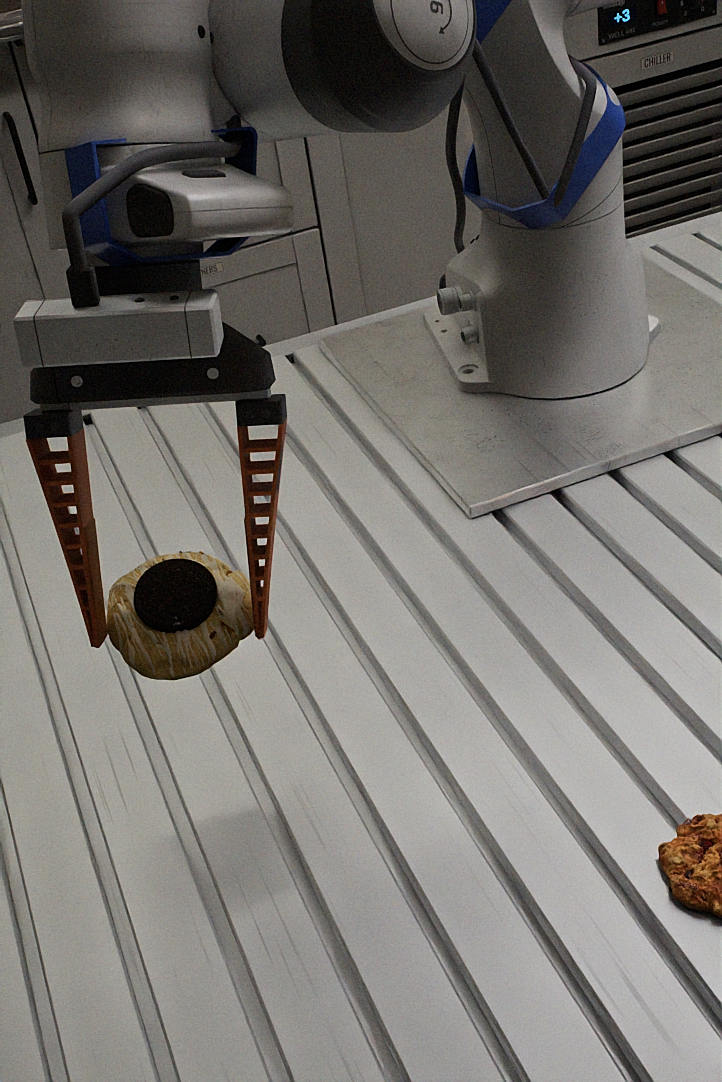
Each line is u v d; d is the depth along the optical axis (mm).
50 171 616
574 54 2252
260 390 651
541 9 867
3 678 861
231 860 707
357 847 703
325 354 1177
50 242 634
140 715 831
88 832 754
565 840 688
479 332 1069
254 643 856
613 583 859
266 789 761
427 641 835
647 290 1179
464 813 728
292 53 596
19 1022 639
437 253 2349
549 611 844
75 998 647
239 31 621
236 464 1068
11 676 861
